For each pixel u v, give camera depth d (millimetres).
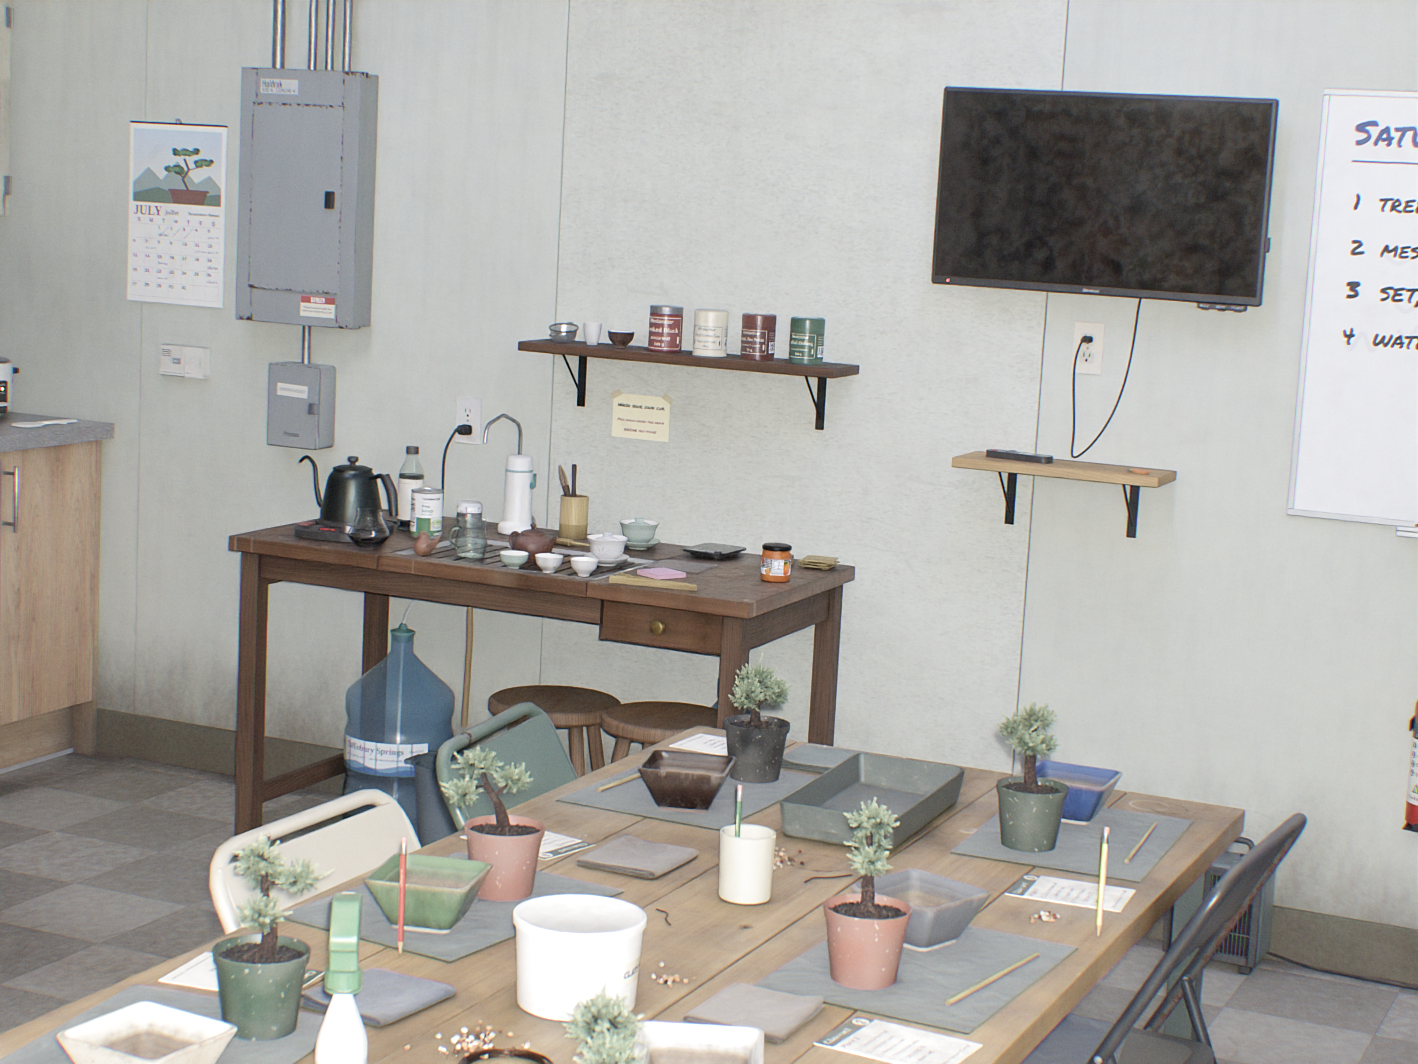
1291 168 5215
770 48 5667
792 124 5666
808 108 5645
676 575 5392
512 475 5856
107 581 6616
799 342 5580
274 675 6428
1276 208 5238
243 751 5726
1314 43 5167
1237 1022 4992
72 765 6525
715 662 5900
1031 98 5341
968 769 3833
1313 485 5259
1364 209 5152
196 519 6474
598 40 5843
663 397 5875
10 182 6538
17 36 6536
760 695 3641
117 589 6605
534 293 5989
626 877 3161
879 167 5591
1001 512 5564
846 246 5645
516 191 5977
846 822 3347
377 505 5757
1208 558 5382
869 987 2767
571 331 5847
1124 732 5504
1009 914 3087
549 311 5977
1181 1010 3684
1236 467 5335
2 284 6649
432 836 5775
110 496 6580
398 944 2801
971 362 5553
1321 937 5359
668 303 5845
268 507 6376
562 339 5960
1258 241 5176
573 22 5864
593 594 5279
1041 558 5538
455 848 3249
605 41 5836
